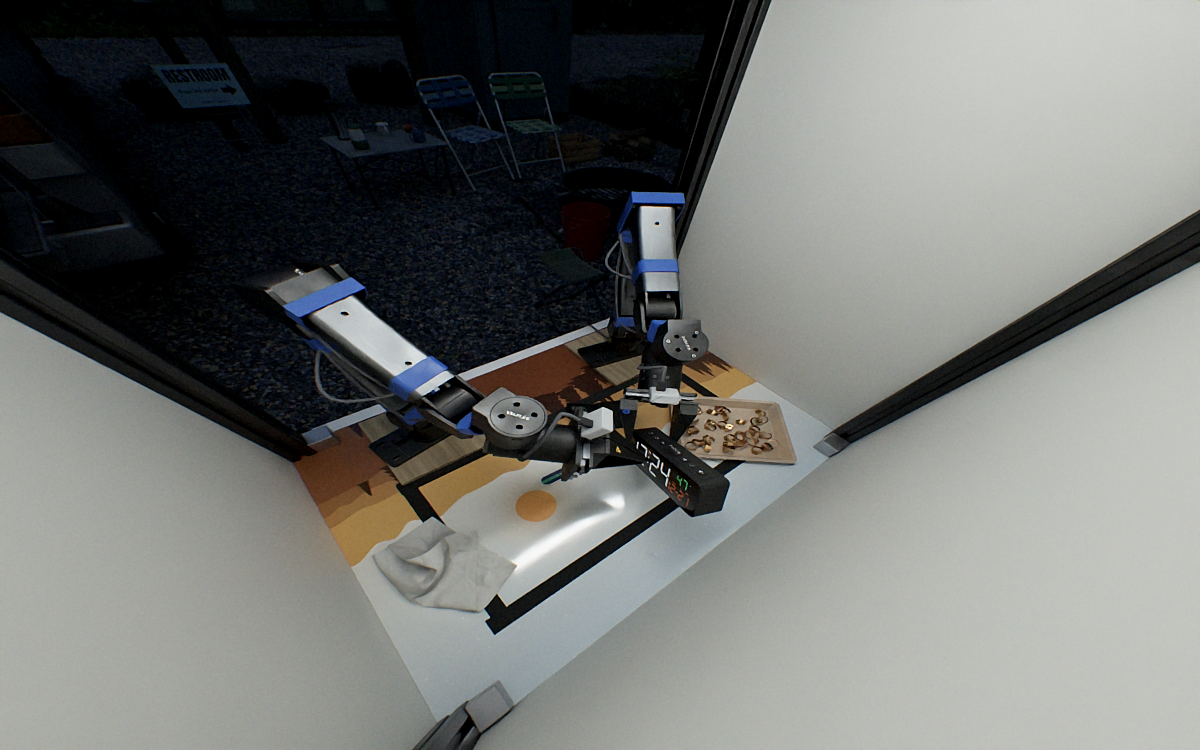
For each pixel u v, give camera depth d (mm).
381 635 501
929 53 410
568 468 473
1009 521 160
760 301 752
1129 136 354
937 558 169
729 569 411
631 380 863
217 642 274
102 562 242
